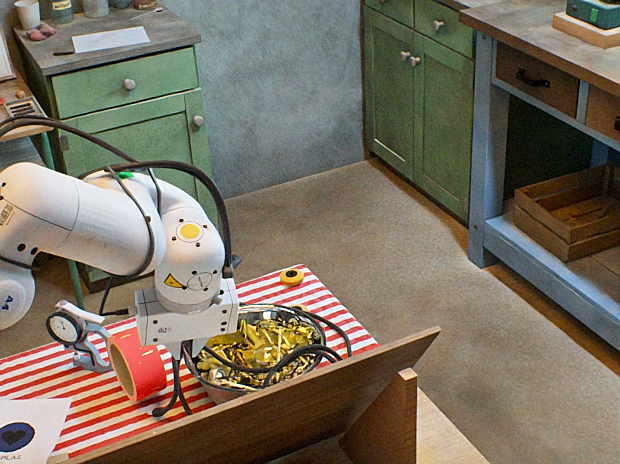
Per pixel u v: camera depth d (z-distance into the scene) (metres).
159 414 1.316
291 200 3.713
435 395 2.682
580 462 2.427
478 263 3.225
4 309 0.862
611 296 2.715
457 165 3.304
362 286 3.174
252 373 1.384
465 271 3.221
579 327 2.920
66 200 0.878
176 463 1.035
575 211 3.058
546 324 2.942
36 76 2.915
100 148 2.930
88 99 2.830
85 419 1.336
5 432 1.318
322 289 1.589
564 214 3.112
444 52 3.160
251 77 3.552
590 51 2.489
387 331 2.952
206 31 3.382
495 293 3.100
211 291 1.069
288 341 1.437
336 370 0.981
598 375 2.719
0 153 2.762
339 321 1.509
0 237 0.846
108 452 0.888
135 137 2.968
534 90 2.676
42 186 0.860
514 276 3.180
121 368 1.387
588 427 2.537
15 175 0.859
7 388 1.403
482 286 3.139
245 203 3.711
